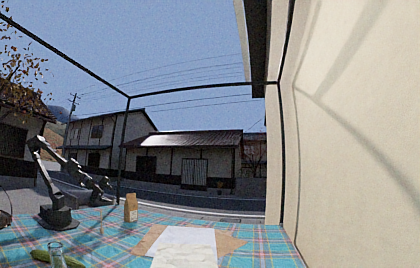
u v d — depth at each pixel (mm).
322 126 516
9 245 223
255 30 1718
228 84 1125
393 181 171
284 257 487
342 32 282
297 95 821
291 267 410
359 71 257
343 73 330
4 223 220
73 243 427
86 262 345
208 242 654
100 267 345
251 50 2107
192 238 690
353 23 224
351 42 258
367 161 257
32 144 501
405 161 145
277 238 682
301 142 793
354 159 311
